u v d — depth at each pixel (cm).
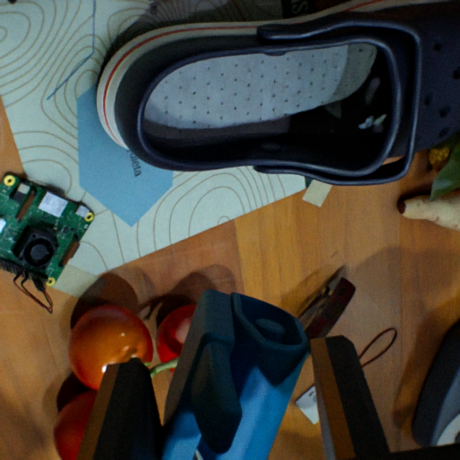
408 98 47.8
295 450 69.5
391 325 68.1
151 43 44.4
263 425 16.6
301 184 56.9
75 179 48.7
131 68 43.4
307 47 44.4
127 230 52.0
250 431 16.5
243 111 48.7
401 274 65.9
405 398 73.6
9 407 53.6
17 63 44.0
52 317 52.2
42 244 47.8
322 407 15.0
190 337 18.1
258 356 16.1
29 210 47.9
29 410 54.5
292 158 47.8
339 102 51.7
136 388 15.9
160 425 17.4
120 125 43.5
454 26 49.8
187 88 46.3
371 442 12.7
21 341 51.9
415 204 61.2
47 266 50.0
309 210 58.4
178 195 52.6
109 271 52.7
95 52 45.8
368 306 65.7
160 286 55.2
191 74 46.0
